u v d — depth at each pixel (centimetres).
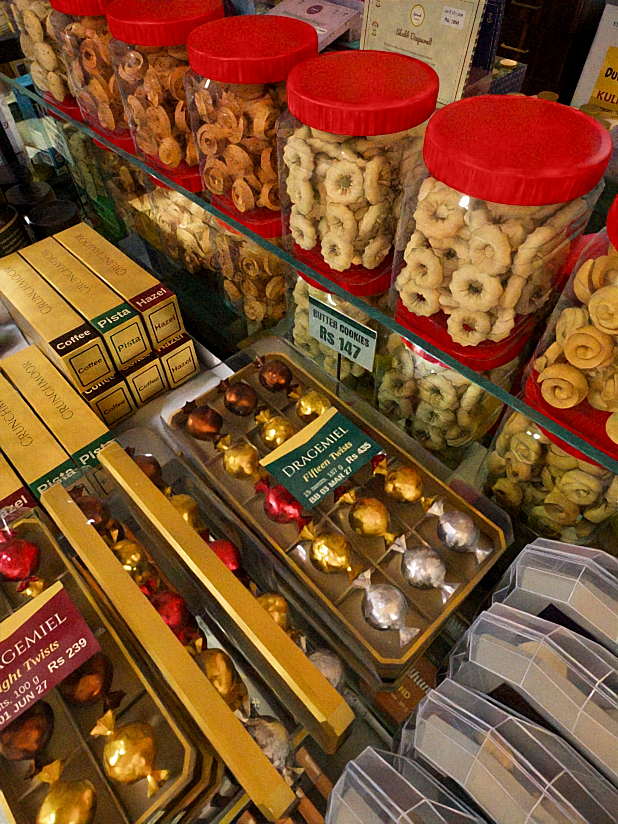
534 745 26.8
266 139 45.4
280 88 46.1
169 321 51.3
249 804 53.1
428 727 25.1
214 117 46.3
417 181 41.8
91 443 45.2
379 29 176.7
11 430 46.2
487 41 184.5
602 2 280.3
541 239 31.6
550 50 289.5
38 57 64.3
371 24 178.0
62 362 45.6
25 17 61.2
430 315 40.7
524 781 31.1
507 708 25.5
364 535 34.0
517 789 21.6
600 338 30.4
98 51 55.7
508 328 36.9
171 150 54.8
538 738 25.9
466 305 36.1
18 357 51.8
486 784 21.9
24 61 104.5
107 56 55.2
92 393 48.7
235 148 45.6
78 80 60.3
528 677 24.6
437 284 37.4
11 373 50.5
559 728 24.0
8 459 47.4
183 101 50.6
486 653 26.9
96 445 45.0
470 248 34.0
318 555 32.4
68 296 49.8
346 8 196.5
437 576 31.5
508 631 33.2
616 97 278.3
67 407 47.7
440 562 31.8
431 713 55.9
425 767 25.5
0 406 47.9
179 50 49.1
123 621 65.9
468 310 37.5
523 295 39.1
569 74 301.0
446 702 29.6
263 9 216.5
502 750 22.0
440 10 159.1
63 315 48.1
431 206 34.7
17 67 103.1
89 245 55.0
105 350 47.7
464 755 23.0
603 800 24.3
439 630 38.7
